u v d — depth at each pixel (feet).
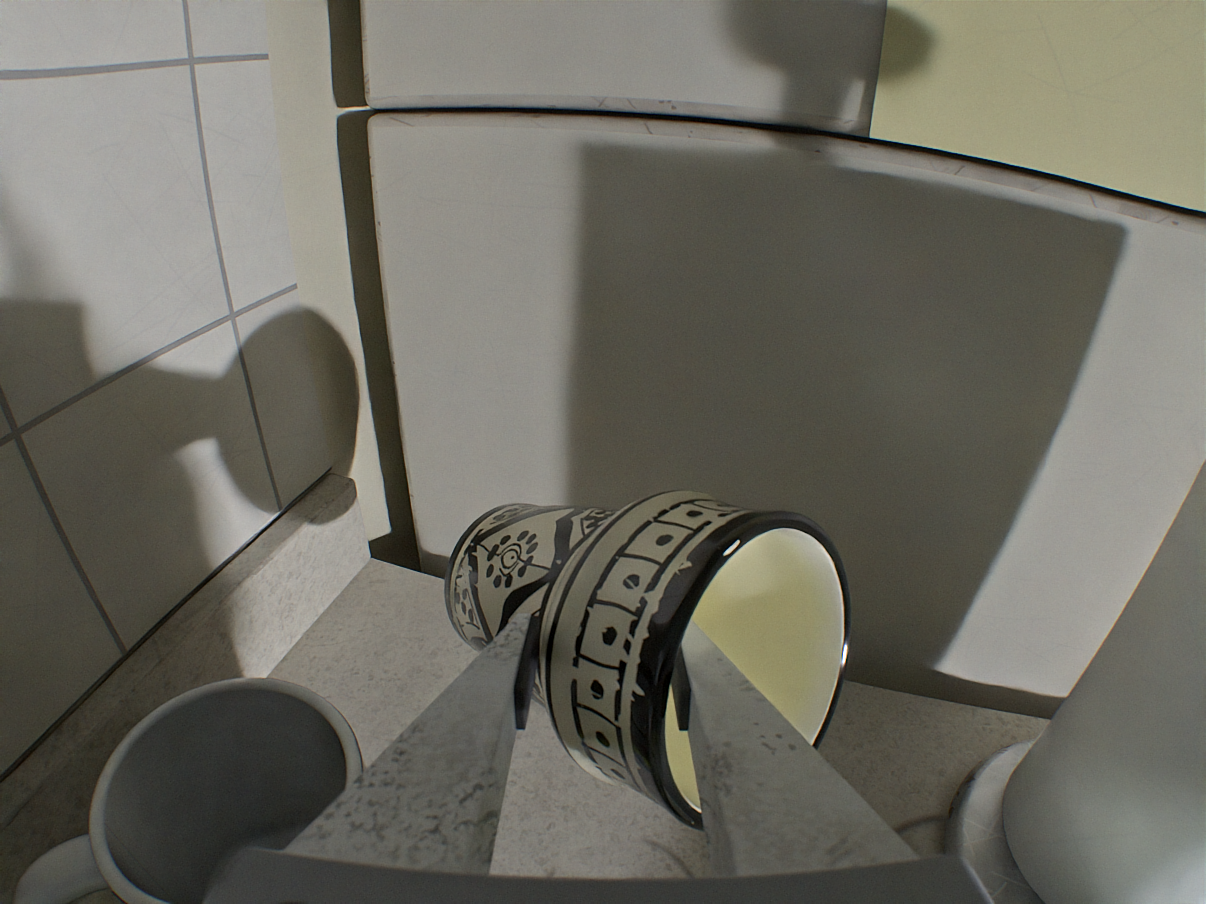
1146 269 0.655
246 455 0.938
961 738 0.918
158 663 0.762
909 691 1.124
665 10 0.701
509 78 0.803
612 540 0.500
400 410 1.165
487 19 0.767
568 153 0.834
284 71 0.830
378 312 1.221
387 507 1.399
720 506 0.522
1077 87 0.581
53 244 0.565
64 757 0.621
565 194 0.866
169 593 0.825
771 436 0.956
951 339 0.795
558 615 0.484
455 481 1.210
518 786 0.859
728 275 0.854
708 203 0.813
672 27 0.710
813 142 0.734
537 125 0.827
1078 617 0.929
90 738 0.653
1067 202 0.657
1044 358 0.761
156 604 0.804
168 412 0.777
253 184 0.828
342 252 1.076
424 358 1.086
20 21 0.466
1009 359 0.779
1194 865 0.488
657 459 1.042
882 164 0.717
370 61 0.842
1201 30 0.511
